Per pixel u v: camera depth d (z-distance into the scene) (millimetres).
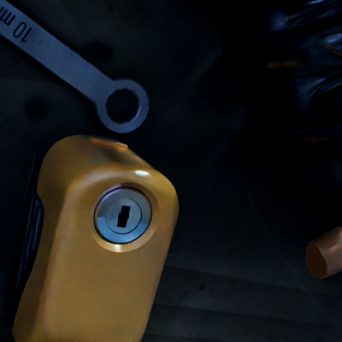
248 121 215
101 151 156
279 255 238
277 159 225
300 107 179
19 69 180
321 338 261
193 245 221
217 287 231
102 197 146
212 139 212
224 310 236
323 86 205
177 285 224
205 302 231
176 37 196
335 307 259
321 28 135
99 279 149
